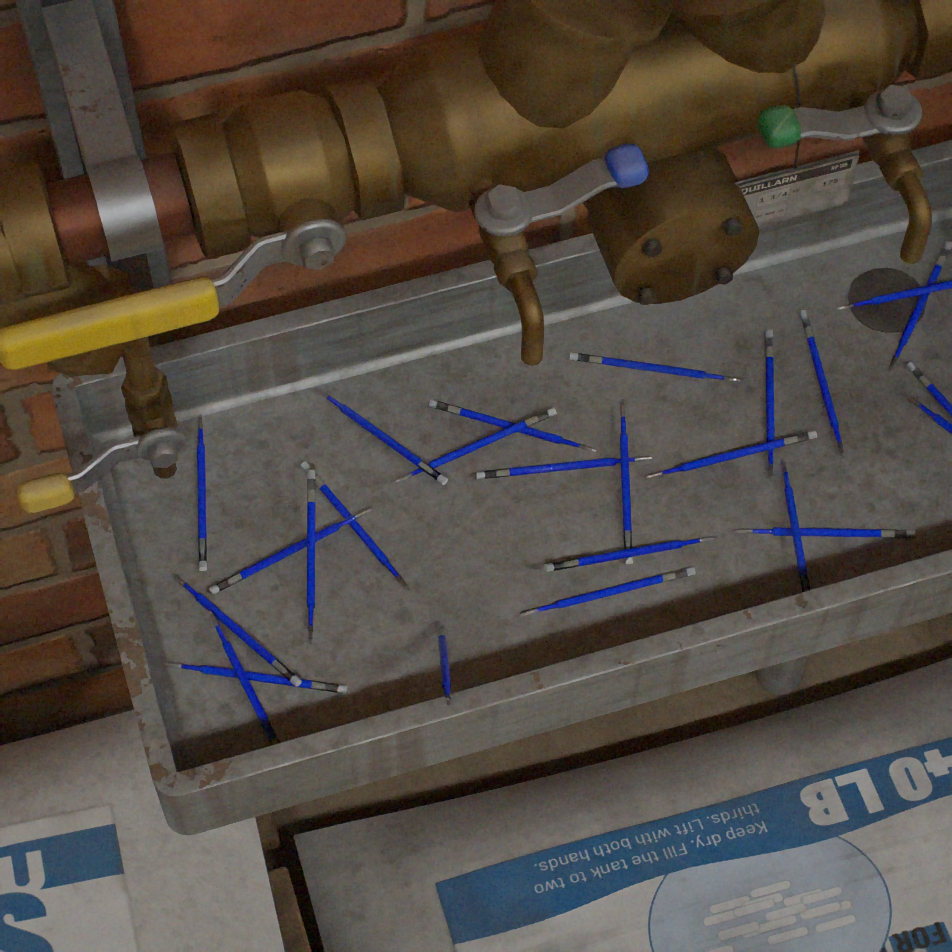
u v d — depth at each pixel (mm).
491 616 1152
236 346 1175
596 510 1183
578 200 894
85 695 1635
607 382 1222
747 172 1315
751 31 901
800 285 1254
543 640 1145
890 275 1255
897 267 1260
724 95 928
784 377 1224
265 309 1283
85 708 1653
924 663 1696
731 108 933
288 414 1212
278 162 901
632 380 1223
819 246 1265
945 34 950
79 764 1352
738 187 964
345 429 1207
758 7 877
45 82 1003
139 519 1180
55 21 958
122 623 1093
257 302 1274
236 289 903
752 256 1257
